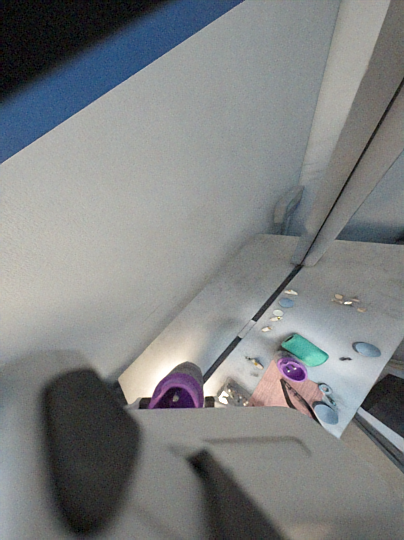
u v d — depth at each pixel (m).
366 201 0.781
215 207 0.497
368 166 0.205
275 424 0.084
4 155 0.184
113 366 0.615
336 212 0.289
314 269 0.503
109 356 0.559
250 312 0.515
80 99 0.198
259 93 0.372
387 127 0.168
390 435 0.572
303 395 0.345
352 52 0.437
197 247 0.552
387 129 0.169
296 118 0.524
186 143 0.321
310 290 0.470
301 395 0.346
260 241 0.687
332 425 0.304
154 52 0.219
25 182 0.206
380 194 0.724
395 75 0.138
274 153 0.551
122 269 0.387
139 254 0.397
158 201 0.351
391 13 0.116
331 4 0.370
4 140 0.178
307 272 0.507
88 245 0.302
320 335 0.395
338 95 0.518
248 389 0.397
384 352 0.329
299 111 0.514
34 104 0.178
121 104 0.226
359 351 0.337
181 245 0.488
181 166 0.341
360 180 0.224
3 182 0.194
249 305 0.531
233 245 0.742
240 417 0.091
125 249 0.362
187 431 0.077
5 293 0.257
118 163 0.262
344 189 0.246
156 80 0.237
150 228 0.376
